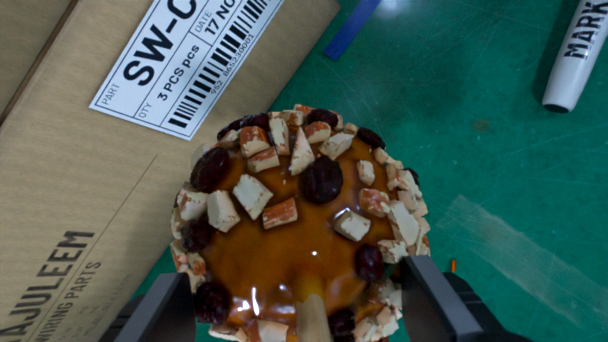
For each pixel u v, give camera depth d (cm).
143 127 21.2
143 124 20.9
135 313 9.3
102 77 18.2
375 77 23.7
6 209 18.9
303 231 10.9
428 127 21.6
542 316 17.6
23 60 15.6
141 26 17.8
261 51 23.4
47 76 16.6
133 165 22.3
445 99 21.5
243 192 10.9
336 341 11.7
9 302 22.3
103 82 18.3
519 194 18.9
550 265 17.8
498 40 20.8
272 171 11.3
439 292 9.2
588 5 17.9
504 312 18.3
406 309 11.2
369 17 24.8
